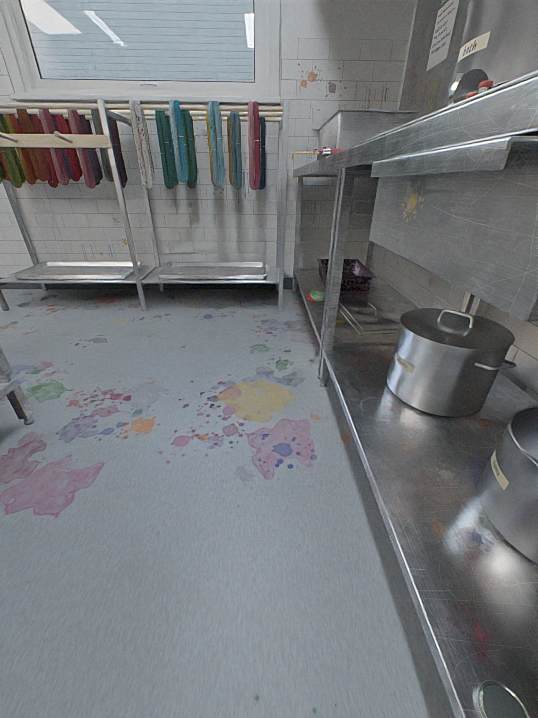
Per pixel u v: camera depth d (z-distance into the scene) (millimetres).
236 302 2393
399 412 946
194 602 681
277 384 1420
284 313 2198
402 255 521
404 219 512
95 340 1802
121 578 721
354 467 1009
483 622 493
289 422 1196
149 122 2086
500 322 1187
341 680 576
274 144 2165
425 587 535
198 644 619
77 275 2135
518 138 254
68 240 2456
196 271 2358
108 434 1132
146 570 737
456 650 463
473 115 337
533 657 457
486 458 789
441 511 660
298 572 735
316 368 1547
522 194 281
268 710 542
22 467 998
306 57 1939
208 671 585
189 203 2341
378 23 1873
